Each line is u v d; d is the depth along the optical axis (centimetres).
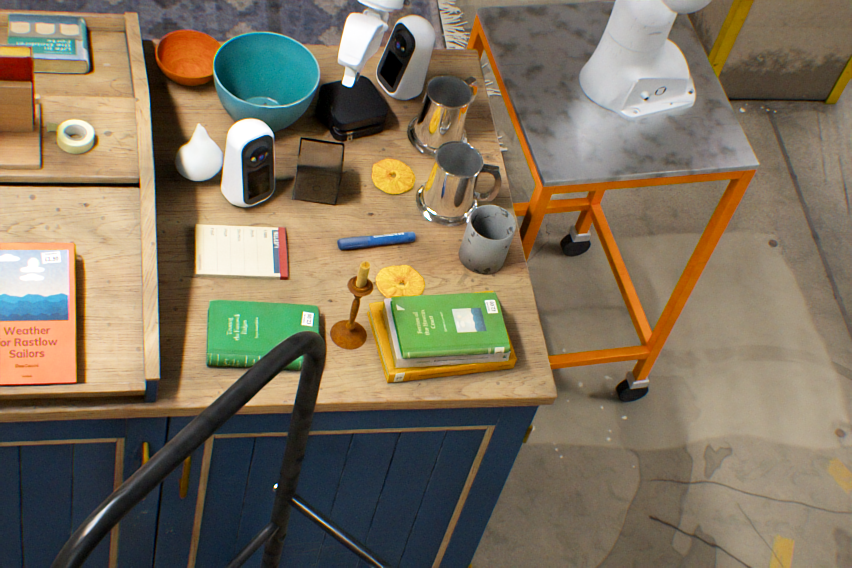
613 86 296.0
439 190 271.1
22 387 234.2
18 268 237.3
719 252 395.4
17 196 243.3
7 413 238.3
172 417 247.1
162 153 273.9
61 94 257.6
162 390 245.1
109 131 251.4
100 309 242.3
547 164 287.8
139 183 250.0
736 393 369.5
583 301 377.8
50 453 251.2
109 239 245.0
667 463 354.0
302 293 261.3
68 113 252.0
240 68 282.0
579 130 294.5
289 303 255.8
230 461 261.6
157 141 275.4
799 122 429.2
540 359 262.0
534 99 297.3
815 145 424.9
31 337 235.5
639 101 299.3
